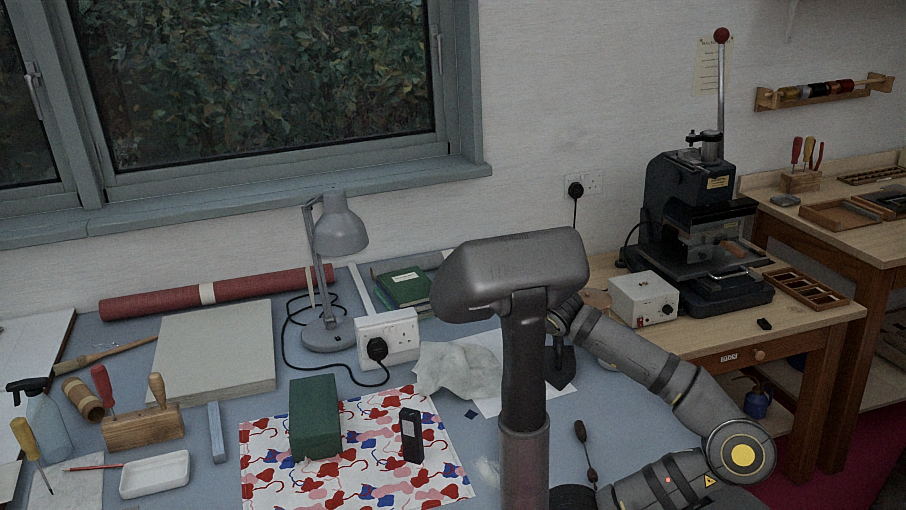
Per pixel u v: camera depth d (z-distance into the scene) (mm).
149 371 1786
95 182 2032
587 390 1621
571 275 601
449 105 2299
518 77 2205
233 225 2122
